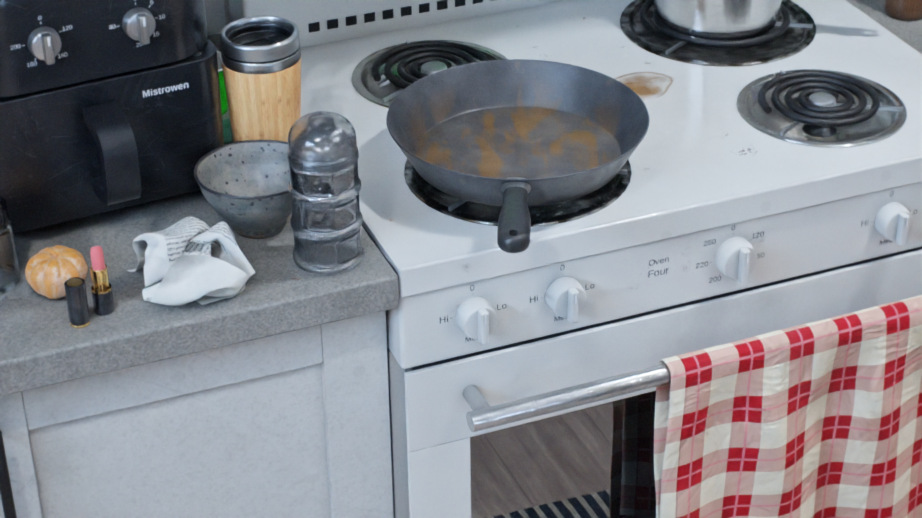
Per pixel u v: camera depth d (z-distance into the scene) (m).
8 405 1.854
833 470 2.209
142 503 1.983
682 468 2.095
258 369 1.945
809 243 2.097
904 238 2.102
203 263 1.845
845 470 2.208
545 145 2.081
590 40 2.357
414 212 2.001
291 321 1.881
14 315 1.849
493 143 2.087
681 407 2.049
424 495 2.060
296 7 2.323
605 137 2.096
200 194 2.048
